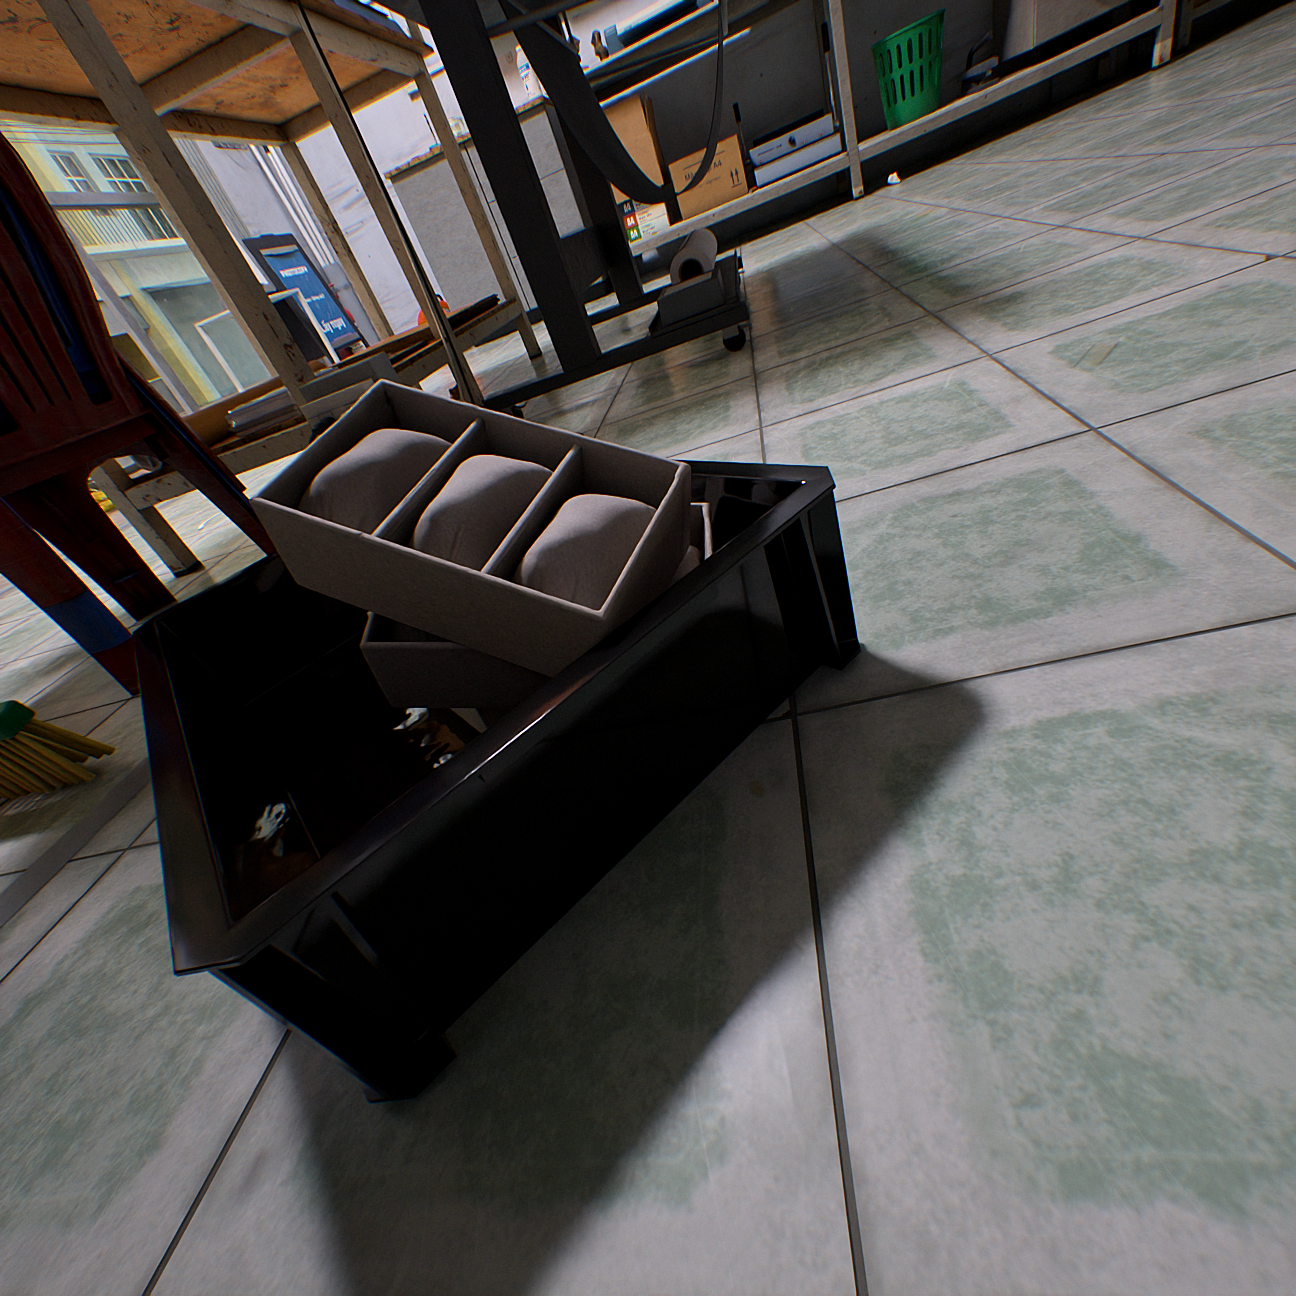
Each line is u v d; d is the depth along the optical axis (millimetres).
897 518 597
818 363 1089
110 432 964
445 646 398
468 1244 260
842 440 789
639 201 1311
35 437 859
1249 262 791
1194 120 1593
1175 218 1036
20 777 727
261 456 1265
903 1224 222
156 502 1343
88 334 931
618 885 374
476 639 384
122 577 1225
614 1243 244
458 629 384
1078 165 1694
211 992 415
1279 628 363
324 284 3384
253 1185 309
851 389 927
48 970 489
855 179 2922
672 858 376
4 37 1195
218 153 3294
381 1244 271
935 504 594
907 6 3070
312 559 389
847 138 2847
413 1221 273
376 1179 291
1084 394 668
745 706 423
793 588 420
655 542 368
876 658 455
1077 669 386
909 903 308
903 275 1403
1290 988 239
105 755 778
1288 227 835
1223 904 266
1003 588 468
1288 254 768
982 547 517
